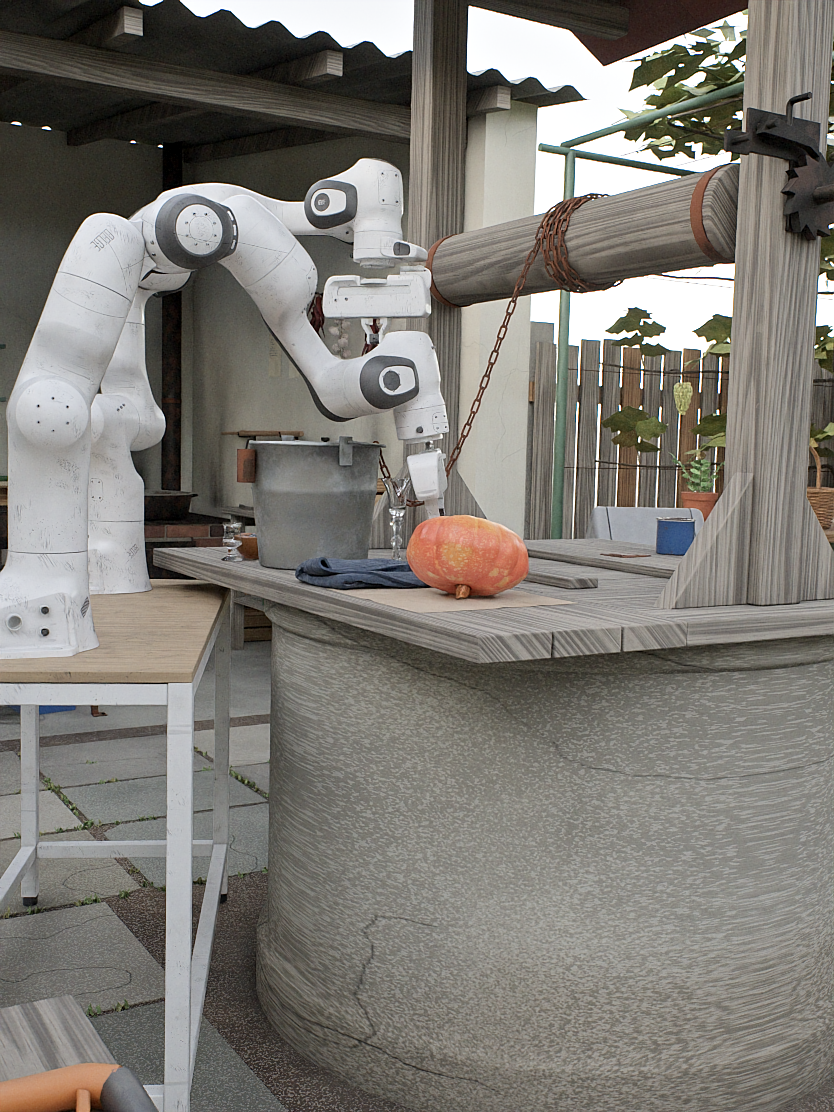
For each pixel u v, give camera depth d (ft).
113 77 13.622
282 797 6.948
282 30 13.453
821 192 5.687
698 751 5.881
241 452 7.049
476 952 6.004
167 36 14.616
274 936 7.153
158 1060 6.540
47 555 5.534
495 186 15.821
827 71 5.827
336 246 19.413
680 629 5.349
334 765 6.415
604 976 5.920
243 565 7.295
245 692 16.164
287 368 21.158
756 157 5.885
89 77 13.489
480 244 7.830
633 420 15.781
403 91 16.113
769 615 5.636
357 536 7.163
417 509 8.766
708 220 6.057
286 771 6.876
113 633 6.164
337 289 7.178
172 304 24.306
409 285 7.018
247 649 19.505
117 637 6.043
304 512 6.997
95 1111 2.969
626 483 17.214
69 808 10.941
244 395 22.868
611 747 5.813
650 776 5.842
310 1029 6.573
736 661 5.841
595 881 5.873
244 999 7.289
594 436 16.841
